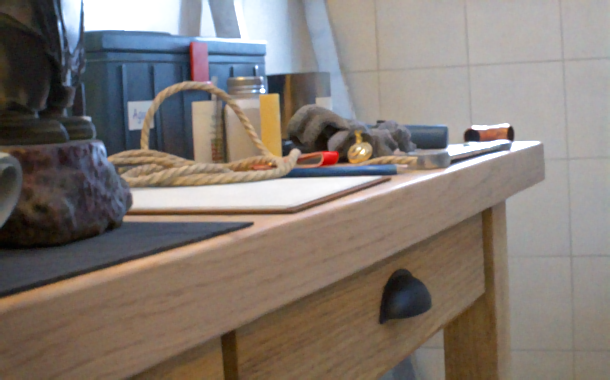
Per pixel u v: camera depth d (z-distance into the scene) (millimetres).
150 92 1167
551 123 2143
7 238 505
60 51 548
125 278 456
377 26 2264
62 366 408
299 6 2163
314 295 786
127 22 1564
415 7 2233
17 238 505
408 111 2247
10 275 429
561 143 2137
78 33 577
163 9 1663
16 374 380
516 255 2177
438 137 1282
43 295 402
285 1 2100
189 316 506
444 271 1101
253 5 1966
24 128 536
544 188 2152
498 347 1266
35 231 506
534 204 2160
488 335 1267
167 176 838
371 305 897
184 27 1724
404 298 928
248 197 728
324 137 1164
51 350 402
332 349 813
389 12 2254
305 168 937
